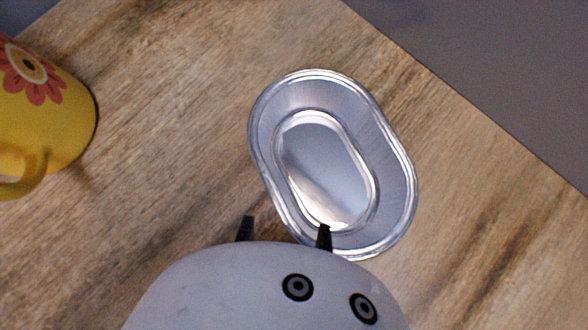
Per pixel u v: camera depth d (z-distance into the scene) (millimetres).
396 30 197
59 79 162
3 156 142
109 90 198
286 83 158
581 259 176
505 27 141
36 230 177
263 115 159
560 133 163
